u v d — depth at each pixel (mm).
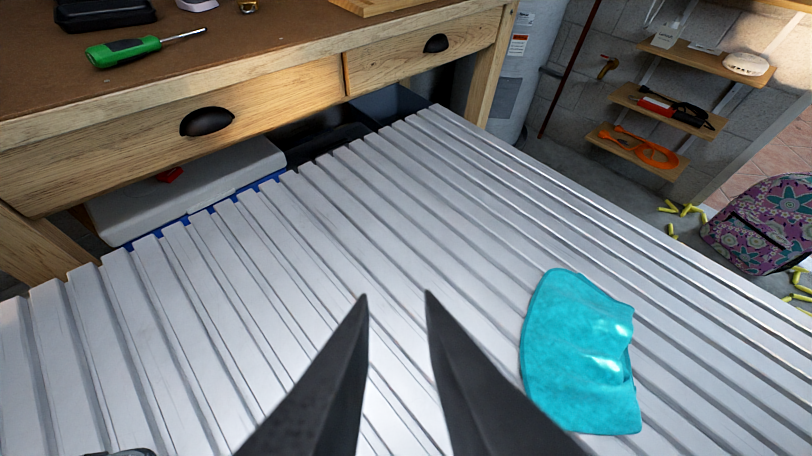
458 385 64
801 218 1198
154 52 542
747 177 1862
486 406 58
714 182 1529
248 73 574
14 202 495
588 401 268
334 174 464
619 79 1603
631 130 1677
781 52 1187
